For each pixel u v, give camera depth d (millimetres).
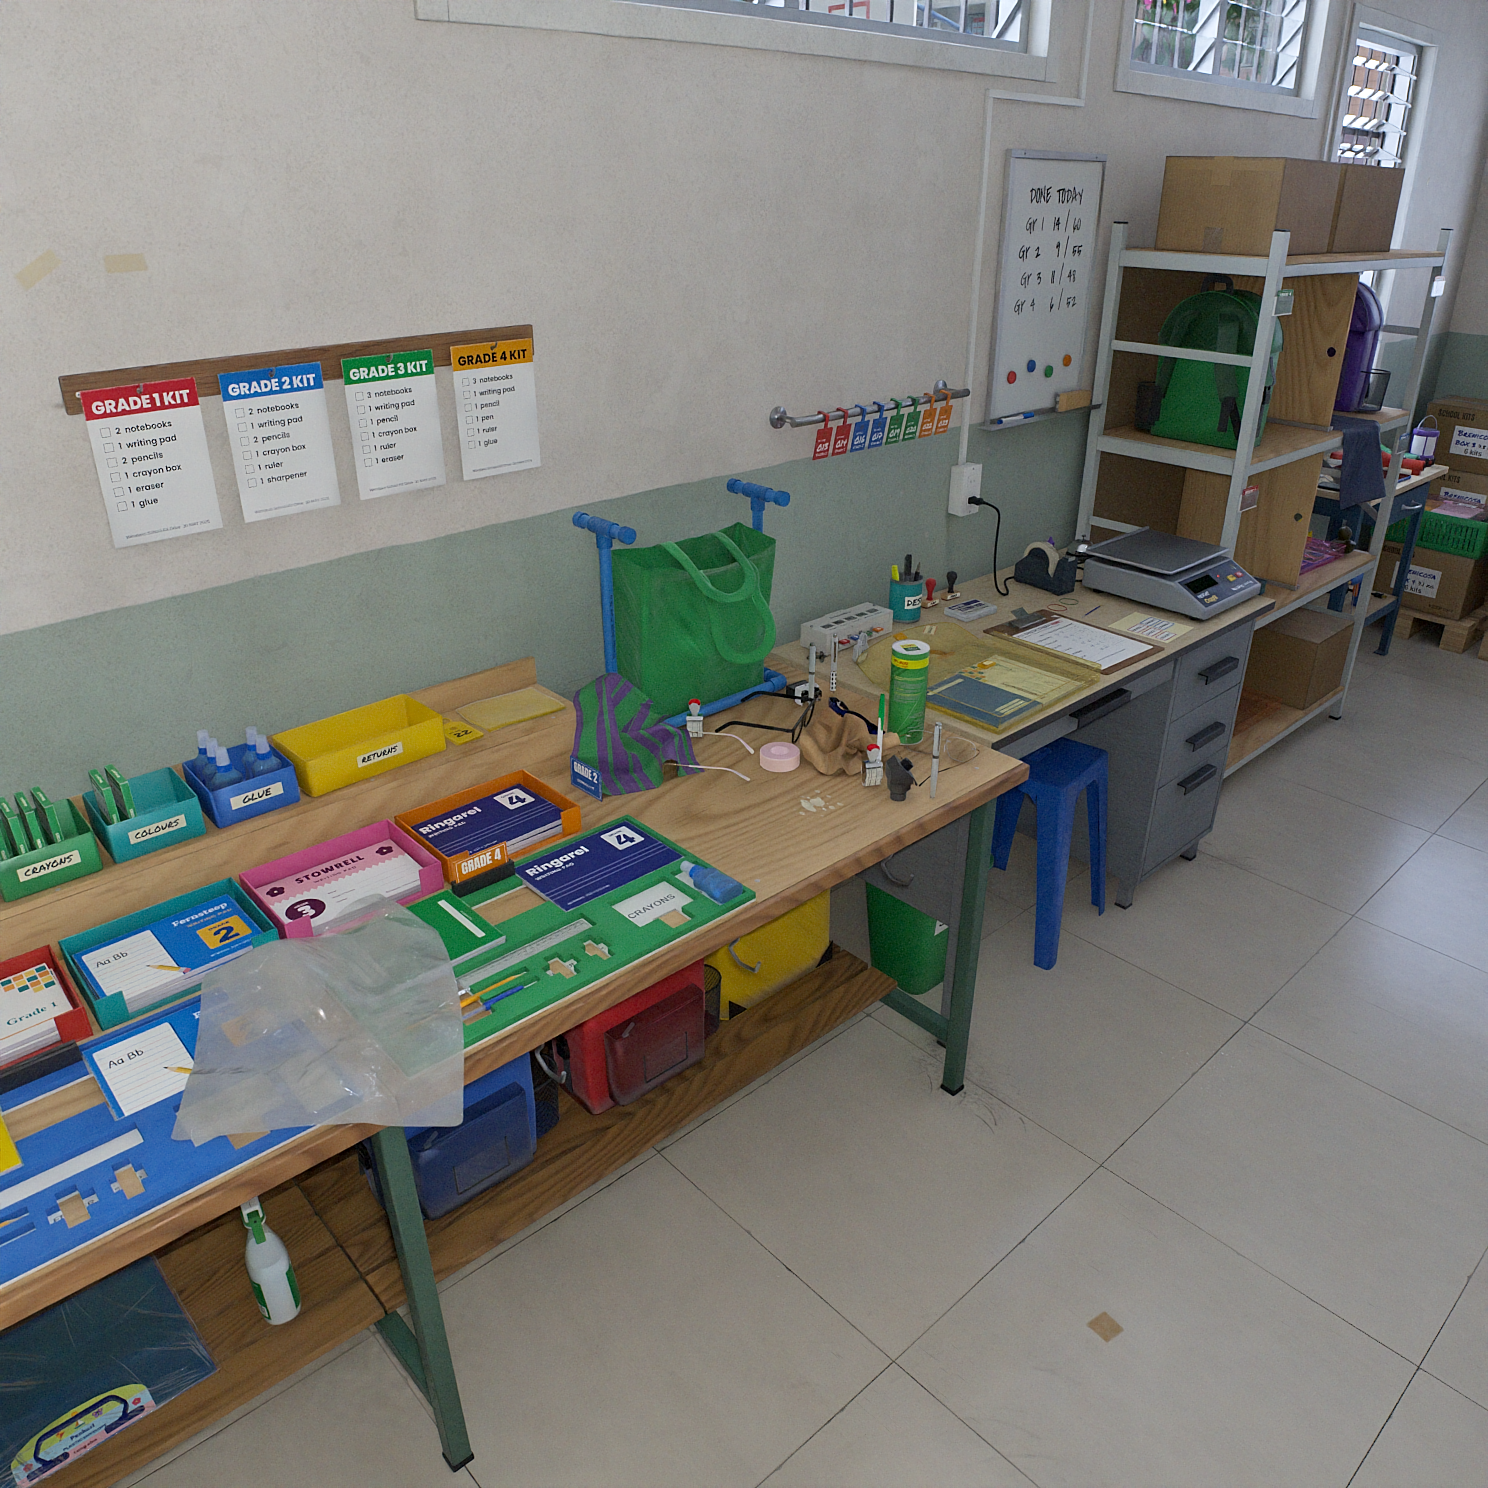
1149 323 3048
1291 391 3148
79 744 1580
